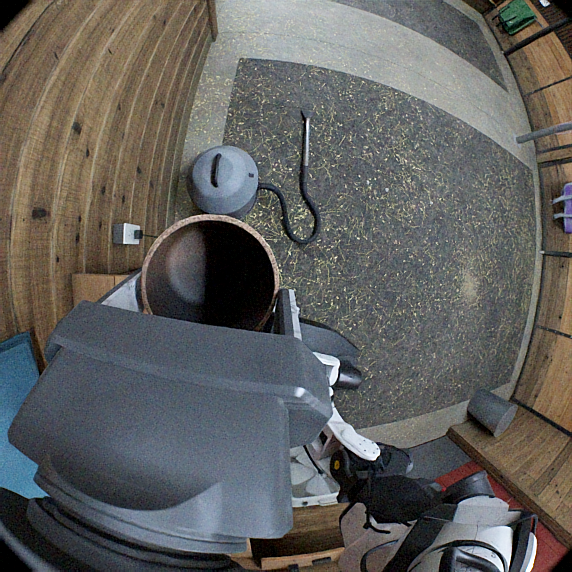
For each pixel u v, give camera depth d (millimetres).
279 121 1293
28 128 189
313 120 1324
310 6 1116
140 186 793
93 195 500
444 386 1834
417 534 99
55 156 304
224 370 63
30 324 291
